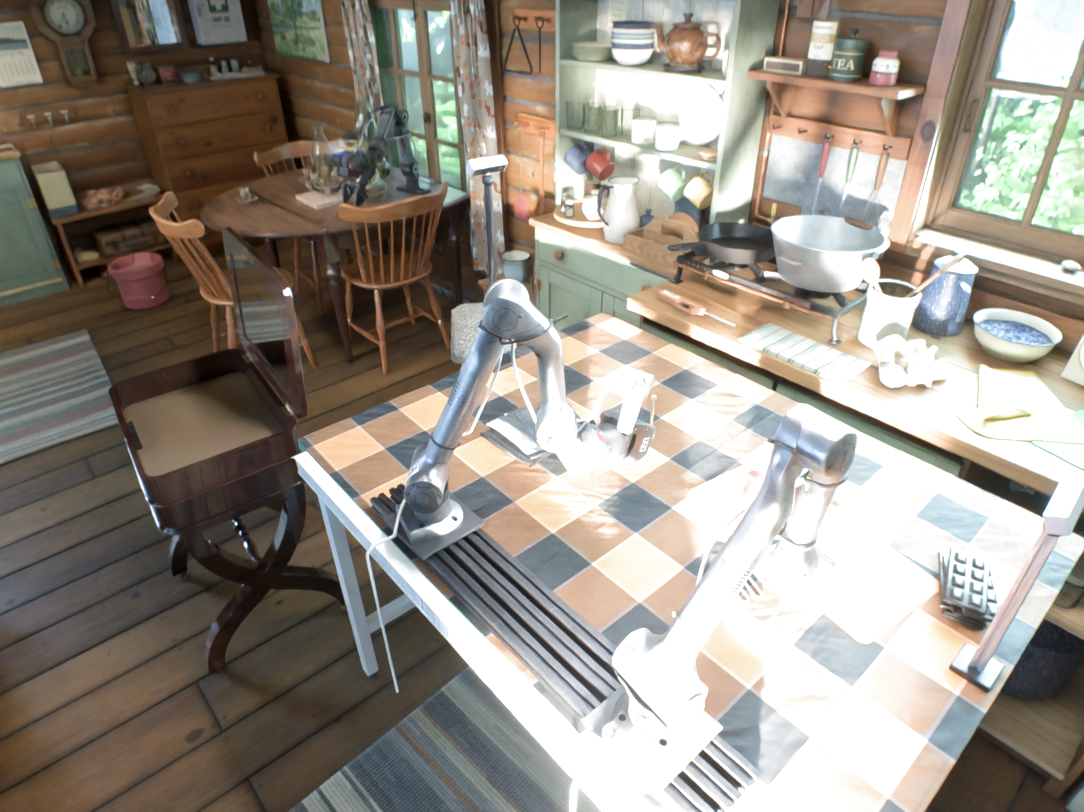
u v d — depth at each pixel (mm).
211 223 3078
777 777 867
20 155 3810
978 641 1039
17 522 2474
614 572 1169
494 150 3155
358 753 1752
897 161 1915
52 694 1878
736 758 860
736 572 798
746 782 833
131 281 3917
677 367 1752
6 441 2891
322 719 1832
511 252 3268
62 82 4106
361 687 1916
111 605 2153
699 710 802
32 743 1752
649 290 2078
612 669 979
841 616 1082
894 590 1125
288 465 1735
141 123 4365
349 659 1995
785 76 1899
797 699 962
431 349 3586
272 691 1902
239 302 1954
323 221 3076
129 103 4395
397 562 1193
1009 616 914
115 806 1621
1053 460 1367
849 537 1231
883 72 1753
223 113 4405
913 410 1524
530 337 982
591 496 1334
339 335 3724
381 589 2221
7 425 2993
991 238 1901
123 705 1855
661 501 1321
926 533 1241
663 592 1131
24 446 2852
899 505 1306
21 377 3349
